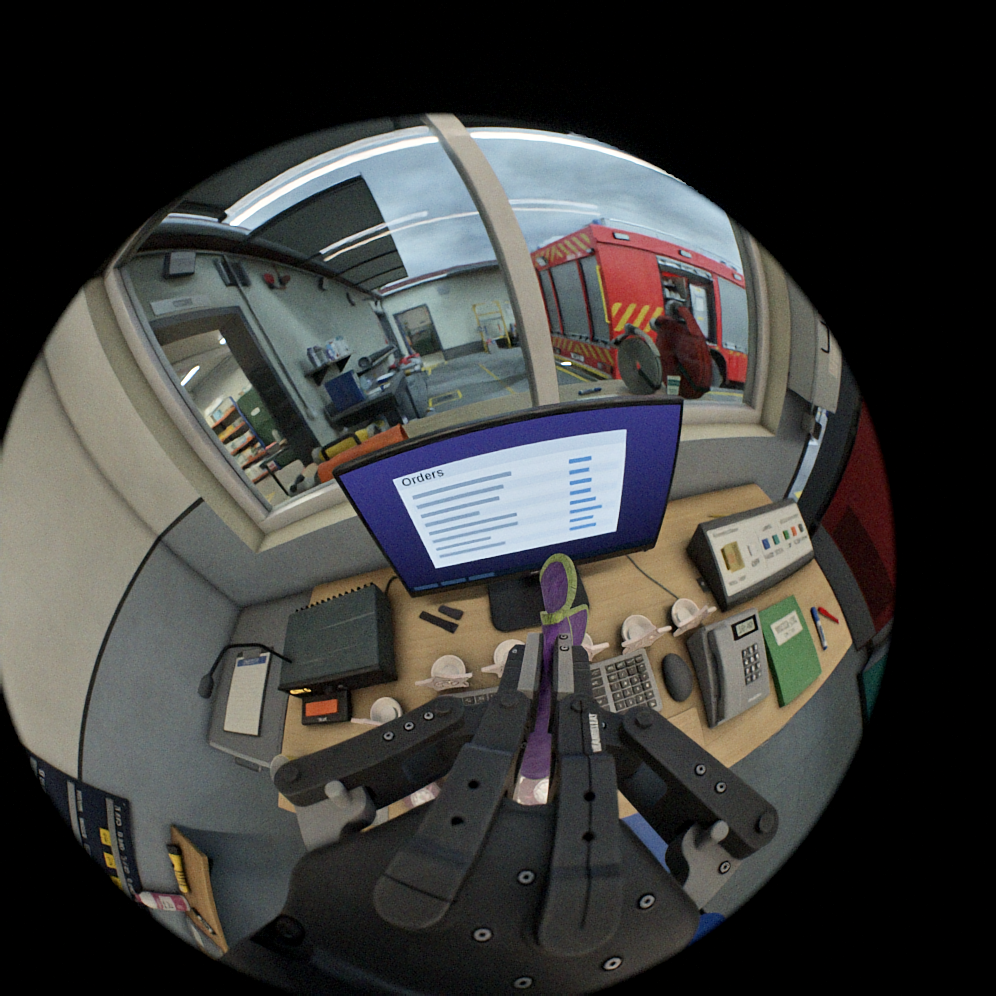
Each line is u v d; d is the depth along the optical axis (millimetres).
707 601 426
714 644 312
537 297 340
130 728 345
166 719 499
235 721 632
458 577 519
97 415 237
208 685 310
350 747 60
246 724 616
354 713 554
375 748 60
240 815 565
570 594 97
